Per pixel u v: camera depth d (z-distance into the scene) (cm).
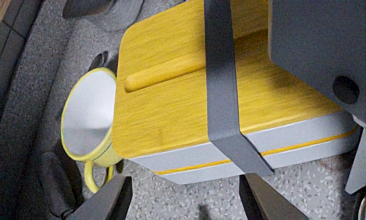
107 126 38.1
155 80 25.3
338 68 5.7
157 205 32.3
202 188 30.5
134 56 26.7
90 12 37.9
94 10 37.6
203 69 22.7
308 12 5.2
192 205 30.4
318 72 6.3
